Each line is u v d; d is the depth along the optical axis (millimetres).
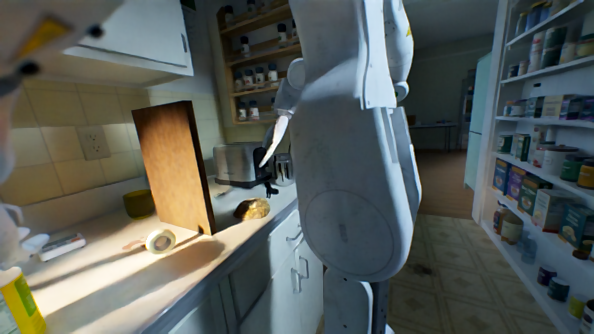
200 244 494
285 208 663
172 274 401
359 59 251
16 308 275
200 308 407
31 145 594
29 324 287
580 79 1147
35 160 601
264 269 604
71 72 625
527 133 1519
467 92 4929
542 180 1299
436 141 5801
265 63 1024
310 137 273
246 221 589
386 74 322
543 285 1229
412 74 5677
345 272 292
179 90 990
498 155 1706
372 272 267
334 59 275
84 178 694
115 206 761
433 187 3082
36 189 604
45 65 550
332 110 247
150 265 434
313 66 295
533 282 1272
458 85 5304
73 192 671
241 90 1065
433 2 1888
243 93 1035
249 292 544
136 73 690
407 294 1342
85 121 692
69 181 662
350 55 261
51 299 367
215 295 455
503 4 1676
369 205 248
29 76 69
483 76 2391
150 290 366
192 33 1037
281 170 850
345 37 263
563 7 1147
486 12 3667
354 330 351
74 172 672
